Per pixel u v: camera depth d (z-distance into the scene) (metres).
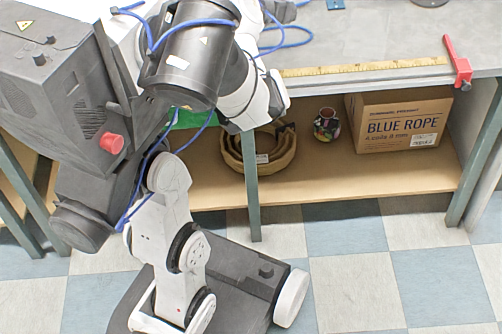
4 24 0.815
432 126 2.036
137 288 1.925
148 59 0.825
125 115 0.875
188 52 0.773
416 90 1.955
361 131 2.033
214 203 2.048
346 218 2.231
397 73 1.490
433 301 2.006
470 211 2.105
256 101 0.952
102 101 0.871
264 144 2.195
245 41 1.146
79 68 0.796
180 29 0.786
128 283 2.127
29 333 2.035
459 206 2.058
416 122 2.013
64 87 0.786
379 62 1.517
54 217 1.072
